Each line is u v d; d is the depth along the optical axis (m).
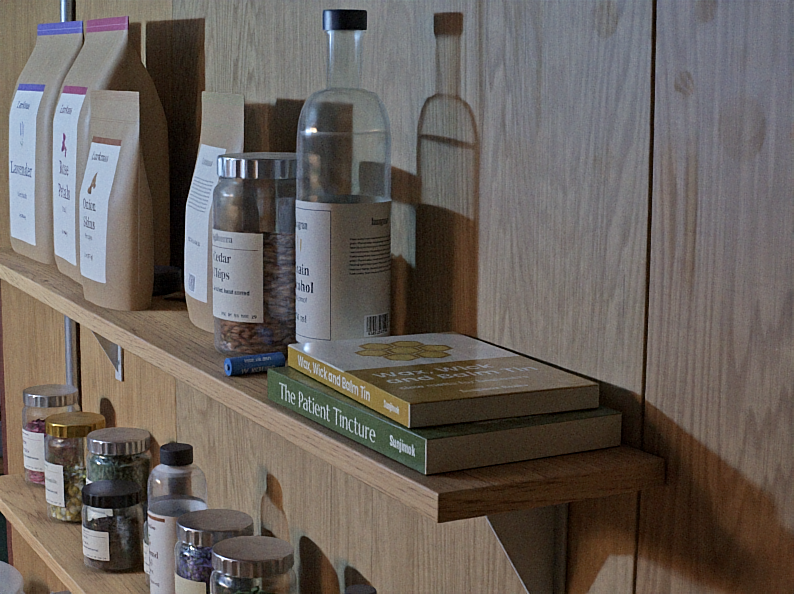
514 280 1.110
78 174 1.644
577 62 1.020
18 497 1.939
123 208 1.484
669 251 0.945
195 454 1.744
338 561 1.414
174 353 1.288
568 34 1.027
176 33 1.714
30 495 1.949
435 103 1.196
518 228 1.100
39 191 1.823
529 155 1.081
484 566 1.174
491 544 1.162
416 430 0.933
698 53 0.906
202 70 1.646
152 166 1.653
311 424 1.044
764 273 0.867
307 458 1.461
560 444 0.963
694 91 0.912
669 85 0.933
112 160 1.499
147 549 1.607
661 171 0.947
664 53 0.935
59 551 1.728
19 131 1.883
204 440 1.714
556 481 0.919
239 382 1.176
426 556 1.258
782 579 0.866
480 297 1.154
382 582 1.334
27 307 2.414
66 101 1.708
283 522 1.525
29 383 2.436
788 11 0.832
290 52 1.436
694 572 0.940
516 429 0.945
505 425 0.947
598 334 1.020
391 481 0.932
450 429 0.936
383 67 1.270
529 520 1.060
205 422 1.707
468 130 1.154
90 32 1.759
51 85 1.806
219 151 1.376
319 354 1.082
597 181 1.009
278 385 1.100
